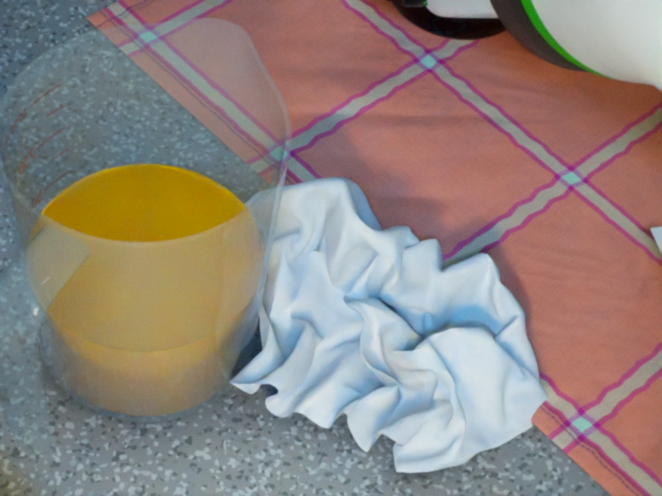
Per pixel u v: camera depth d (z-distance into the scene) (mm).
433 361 743
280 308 796
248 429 760
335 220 774
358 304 769
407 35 918
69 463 742
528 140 877
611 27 567
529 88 900
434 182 855
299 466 750
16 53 893
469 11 746
